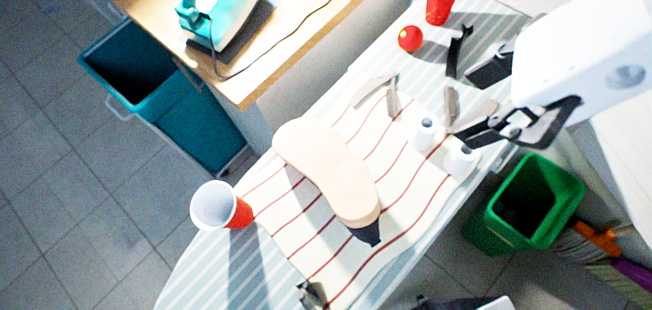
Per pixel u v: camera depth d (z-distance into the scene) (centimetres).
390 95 70.9
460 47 72.2
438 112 68.8
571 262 137.2
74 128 191.5
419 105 69.8
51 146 188.1
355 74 74.7
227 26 77.8
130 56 128.2
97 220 167.2
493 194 128.8
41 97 203.4
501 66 35.3
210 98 126.7
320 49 86.2
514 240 110.8
